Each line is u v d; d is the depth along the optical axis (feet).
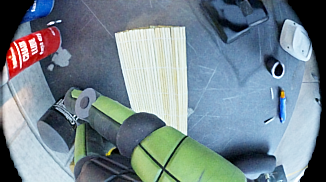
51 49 0.740
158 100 0.946
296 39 0.461
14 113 0.670
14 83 0.679
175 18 0.680
